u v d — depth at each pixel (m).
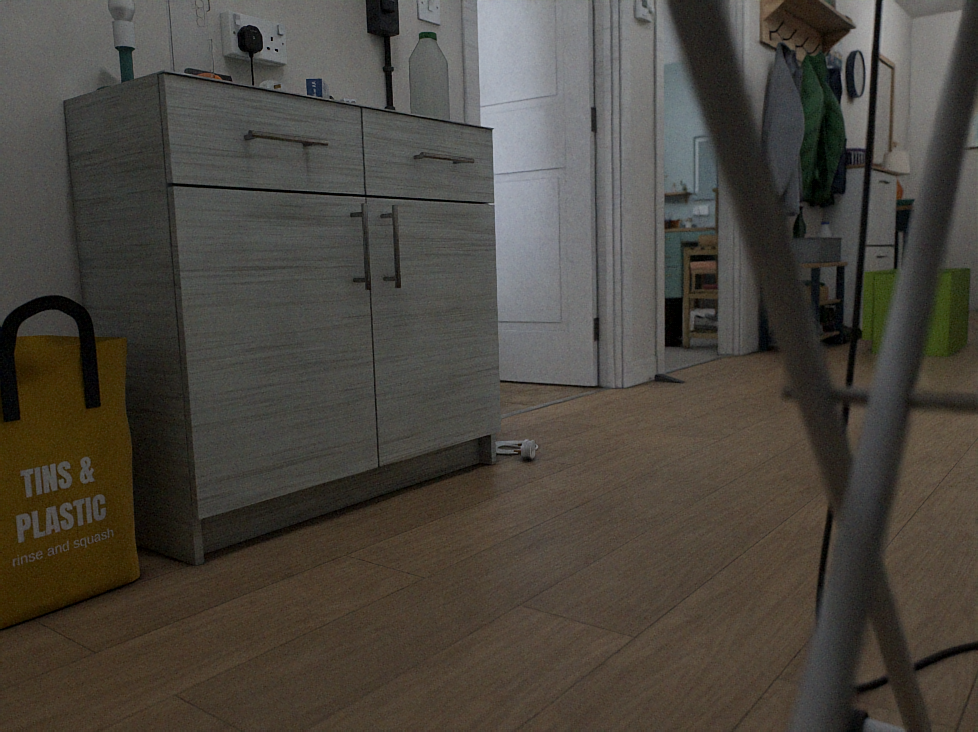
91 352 1.262
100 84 1.563
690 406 2.797
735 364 3.836
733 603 1.206
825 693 0.361
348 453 1.663
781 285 0.398
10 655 1.109
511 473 1.983
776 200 0.370
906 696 0.707
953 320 3.958
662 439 2.304
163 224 1.358
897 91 6.460
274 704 0.964
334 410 1.627
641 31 3.195
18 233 1.464
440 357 1.867
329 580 1.340
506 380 3.479
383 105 2.143
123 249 1.444
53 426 1.230
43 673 1.056
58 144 1.509
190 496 1.409
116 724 0.931
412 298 1.784
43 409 1.215
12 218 1.455
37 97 1.476
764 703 0.935
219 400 1.420
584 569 1.355
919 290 0.460
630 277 3.206
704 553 1.412
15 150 1.453
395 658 1.068
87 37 1.539
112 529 1.314
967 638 1.076
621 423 2.544
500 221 3.399
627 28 3.081
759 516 1.602
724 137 0.345
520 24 3.236
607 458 2.104
